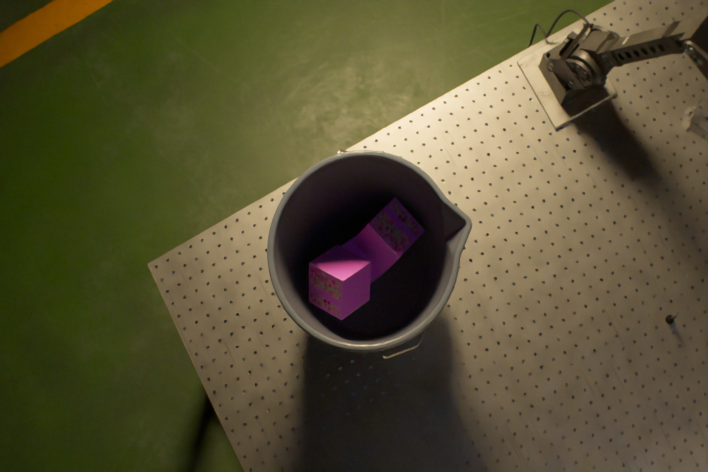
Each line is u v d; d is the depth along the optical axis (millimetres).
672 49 1453
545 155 1858
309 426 1773
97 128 2717
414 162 1866
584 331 1786
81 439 2541
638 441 1740
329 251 1706
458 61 2711
